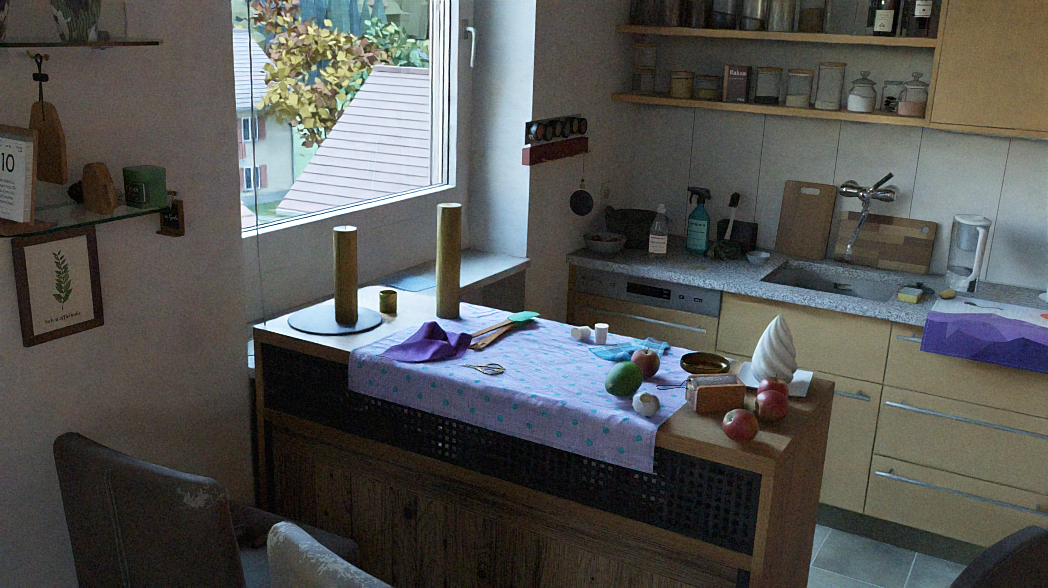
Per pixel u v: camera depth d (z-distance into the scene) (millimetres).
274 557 1491
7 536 1873
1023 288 3553
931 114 3290
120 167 1951
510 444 2014
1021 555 1853
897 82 3490
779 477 1767
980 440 3202
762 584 1800
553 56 3432
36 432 1889
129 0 1903
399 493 2202
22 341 1830
